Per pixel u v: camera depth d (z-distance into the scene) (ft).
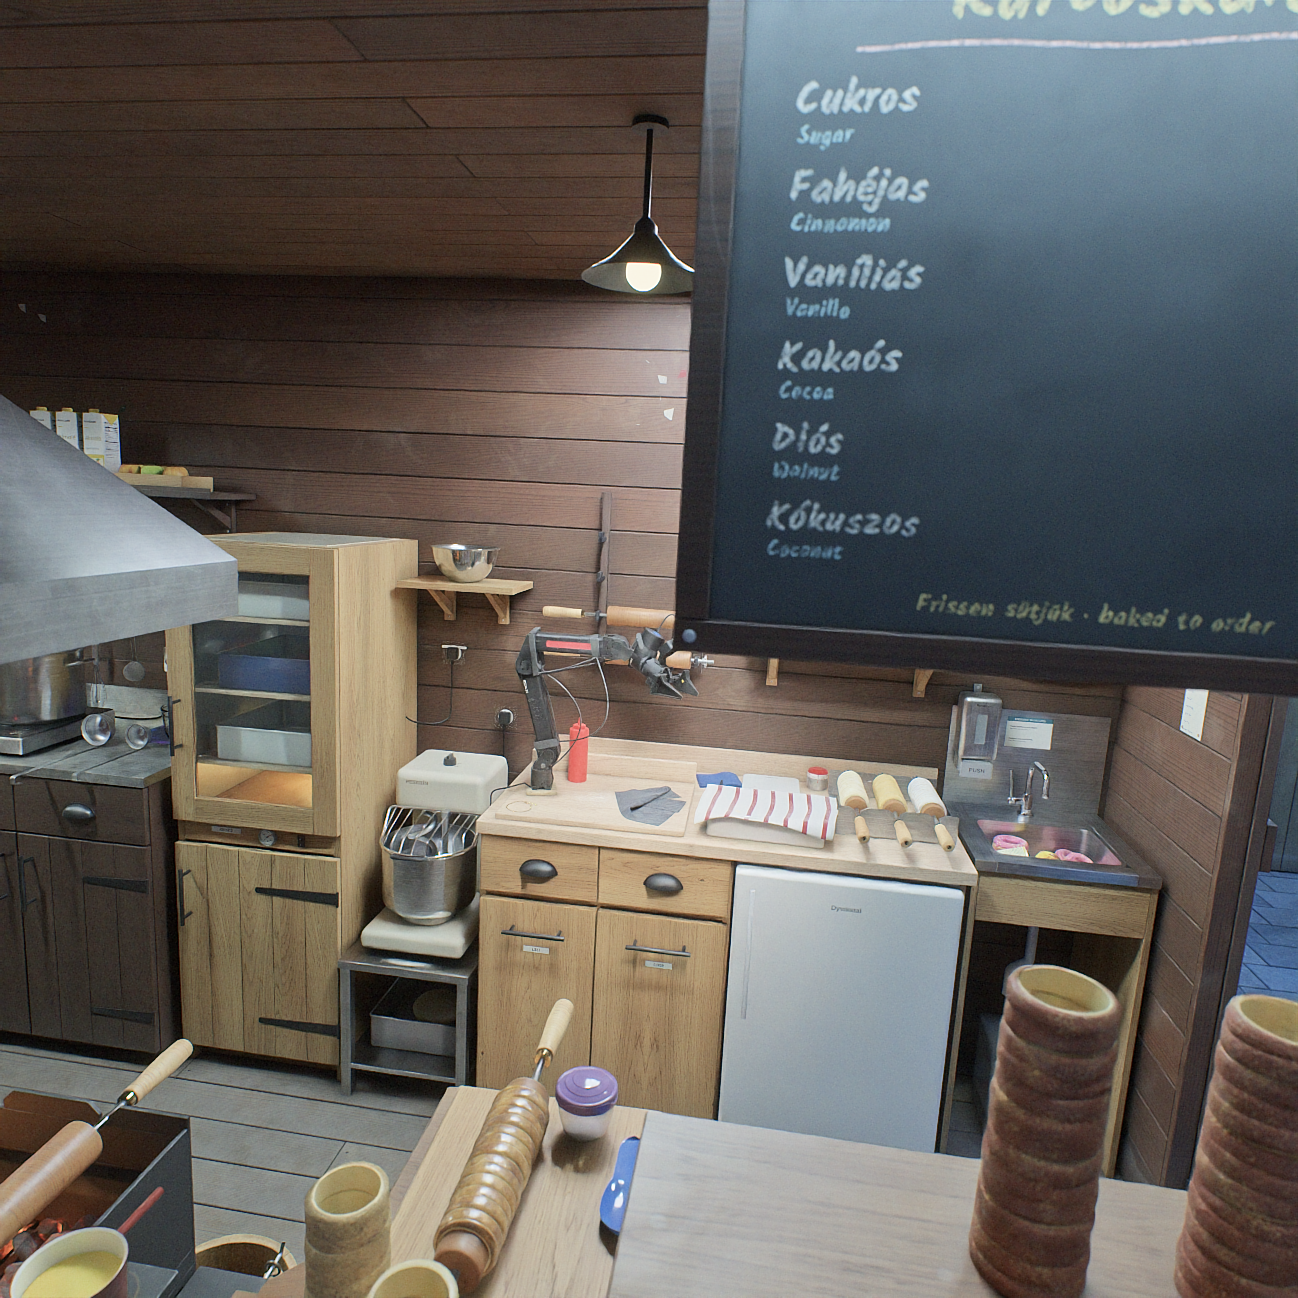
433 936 8.040
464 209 6.553
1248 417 1.636
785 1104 7.382
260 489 9.397
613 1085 3.649
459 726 9.490
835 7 1.630
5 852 8.281
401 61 4.308
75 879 8.211
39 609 2.680
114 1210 3.398
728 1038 7.364
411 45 4.142
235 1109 7.972
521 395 8.818
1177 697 7.273
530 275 8.469
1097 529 1.706
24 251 8.538
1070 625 1.742
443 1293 2.201
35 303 9.442
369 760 8.451
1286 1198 1.763
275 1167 7.323
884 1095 7.236
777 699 8.922
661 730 9.157
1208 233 1.598
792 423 1.760
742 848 7.172
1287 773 14.422
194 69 4.500
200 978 8.382
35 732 8.425
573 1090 3.582
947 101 1.627
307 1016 8.271
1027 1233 1.881
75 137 5.512
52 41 4.279
